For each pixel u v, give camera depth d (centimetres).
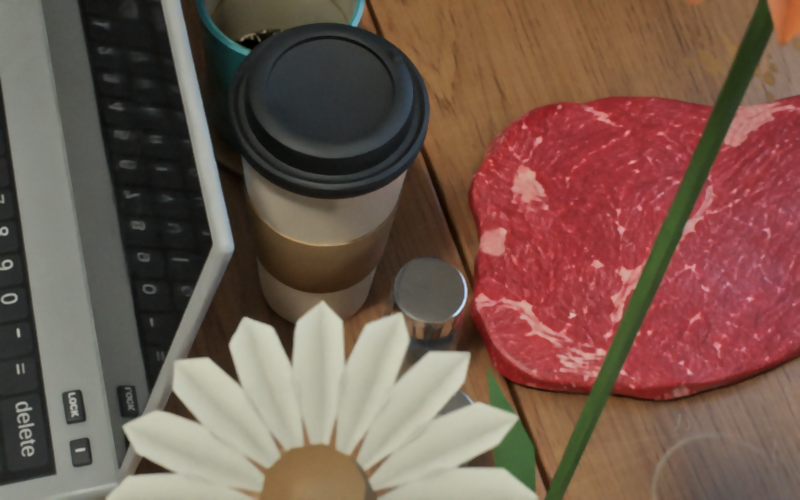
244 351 20.4
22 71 69.9
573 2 77.7
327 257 58.0
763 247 68.9
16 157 67.4
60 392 61.7
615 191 69.4
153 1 47.9
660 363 65.1
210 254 43.0
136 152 51.9
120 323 56.6
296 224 55.5
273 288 63.6
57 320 63.3
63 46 65.3
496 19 76.5
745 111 72.9
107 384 60.1
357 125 52.0
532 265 66.9
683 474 64.3
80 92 61.9
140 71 50.4
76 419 60.8
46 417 60.9
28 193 66.4
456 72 74.4
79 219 64.1
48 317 63.4
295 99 52.3
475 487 19.2
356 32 53.9
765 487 64.4
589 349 65.1
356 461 19.5
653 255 24.9
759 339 66.4
